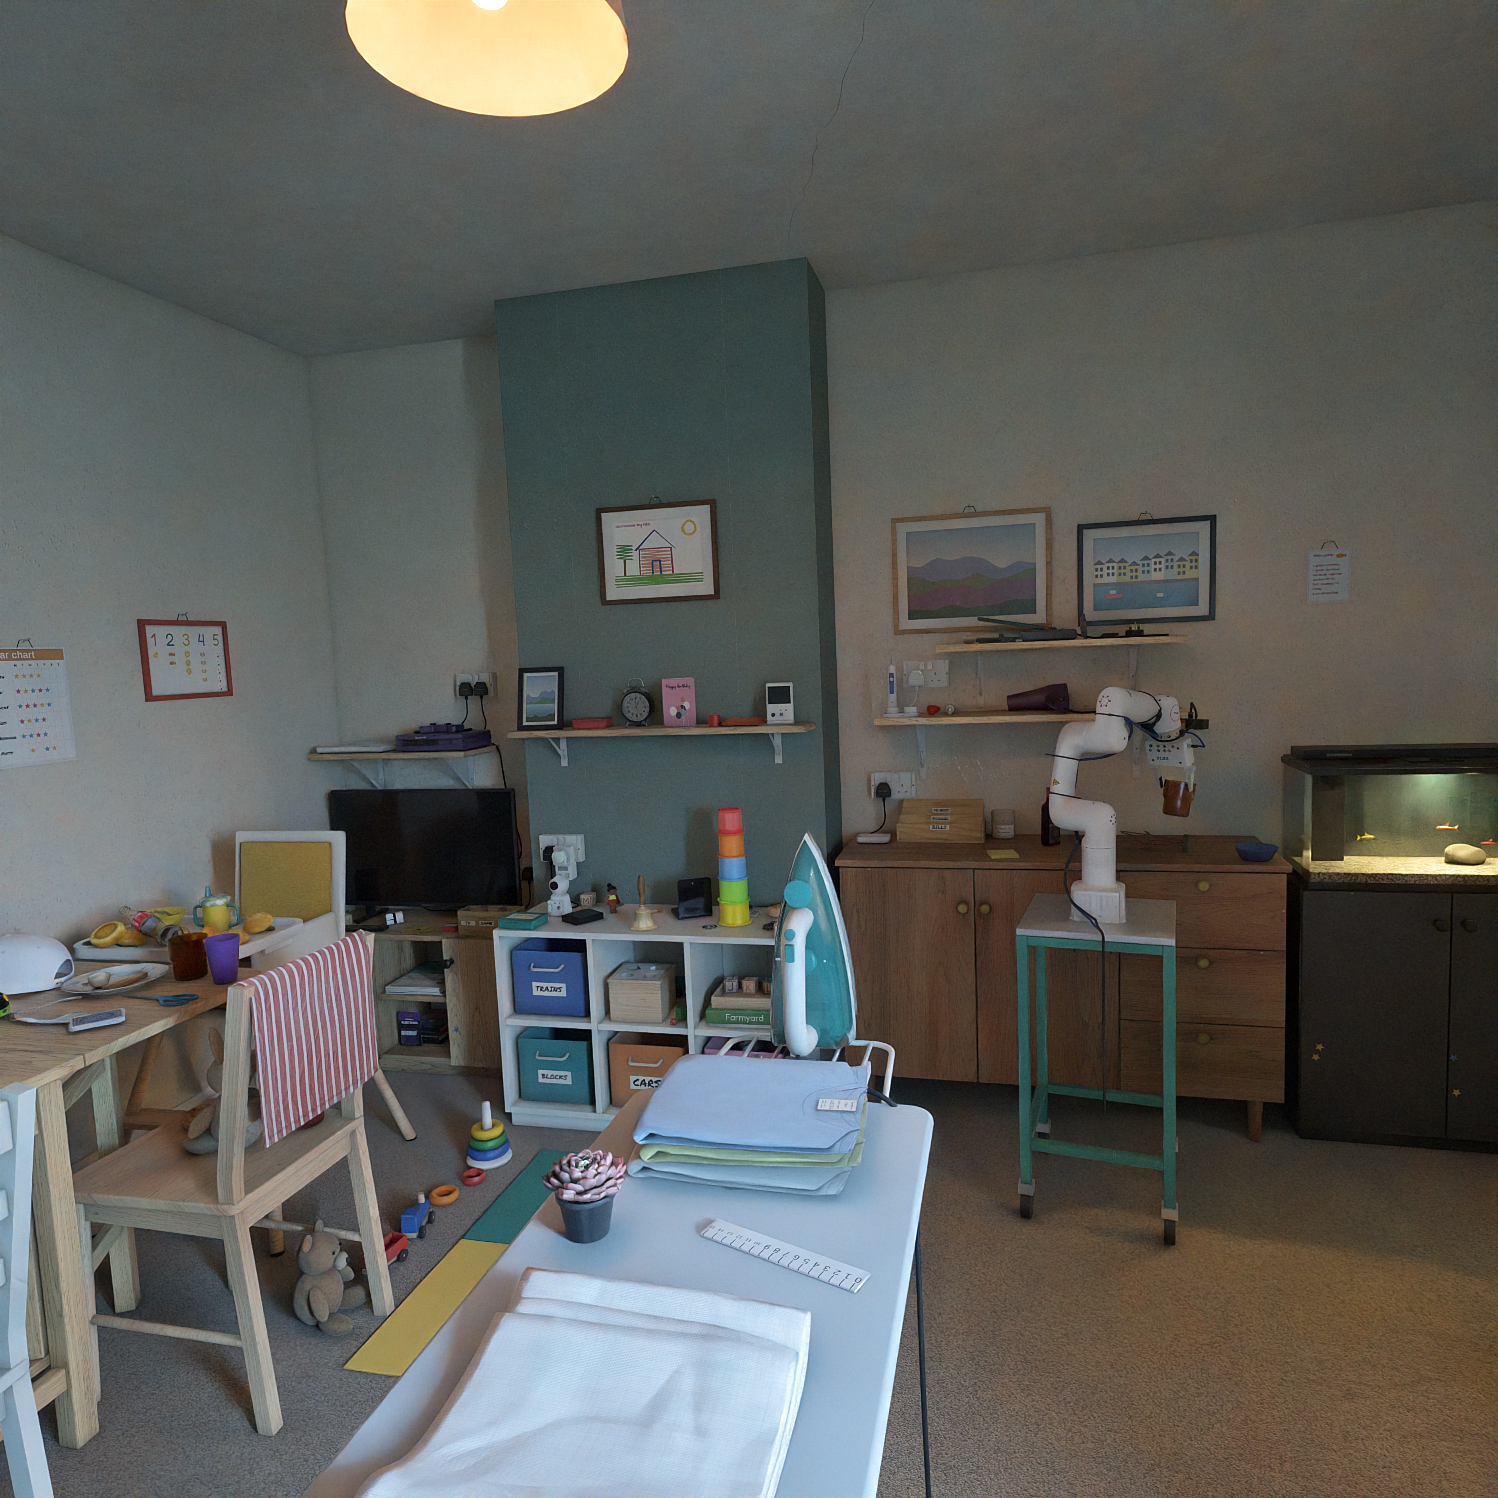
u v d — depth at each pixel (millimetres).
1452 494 2852
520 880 3529
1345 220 2841
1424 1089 2698
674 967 3243
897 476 3216
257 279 2932
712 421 3039
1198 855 2818
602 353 3099
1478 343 2797
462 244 2738
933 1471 1747
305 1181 2059
